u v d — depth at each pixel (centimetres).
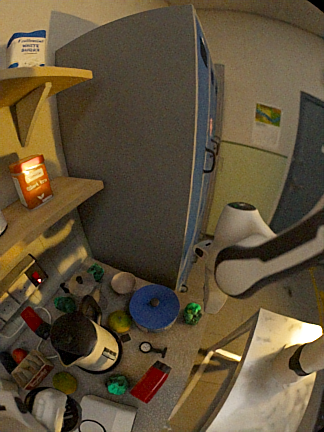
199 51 21.9
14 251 22.0
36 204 31.5
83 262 71.9
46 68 15.9
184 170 36.7
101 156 43.9
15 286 34.6
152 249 57.0
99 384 29.9
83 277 46.9
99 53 25.1
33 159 27.4
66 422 10.6
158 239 53.0
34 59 15.9
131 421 16.8
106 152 42.5
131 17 16.5
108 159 43.6
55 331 26.3
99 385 29.6
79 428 12.2
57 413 9.4
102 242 68.5
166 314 44.1
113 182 47.5
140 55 23.5
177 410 59.4
